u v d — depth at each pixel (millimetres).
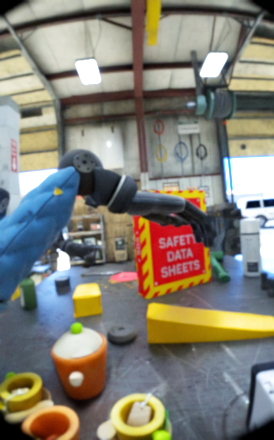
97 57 4417
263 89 5379
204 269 699
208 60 3459
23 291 556
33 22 3349
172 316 391
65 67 4630
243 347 329
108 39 3949
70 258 5566
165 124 5865
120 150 5577
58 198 269
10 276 230
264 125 5611
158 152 5853
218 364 297
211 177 5688
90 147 5492
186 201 344
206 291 615
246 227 698
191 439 177
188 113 5887
